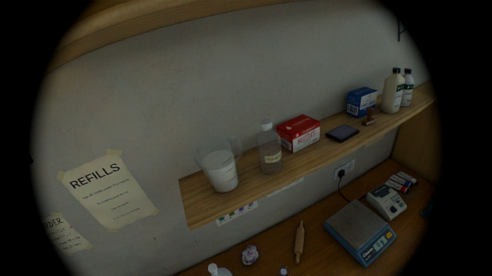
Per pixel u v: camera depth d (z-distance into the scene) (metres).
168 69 0.481
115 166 0.545
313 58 0.634
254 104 0.632
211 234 0.879
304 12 0.540
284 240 0.946
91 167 0.516
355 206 0.935
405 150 1.115
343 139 0.632
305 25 0.563
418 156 1.033
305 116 0.680
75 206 0.549
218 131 0.628
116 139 0.511
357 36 0.659
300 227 0.944
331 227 0.889
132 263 0.774
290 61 0.606
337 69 0.698
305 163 0.590
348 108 0.769
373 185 1.090
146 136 0.543
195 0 0.227
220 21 0.471
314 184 1.017
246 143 0.699
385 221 0.822
